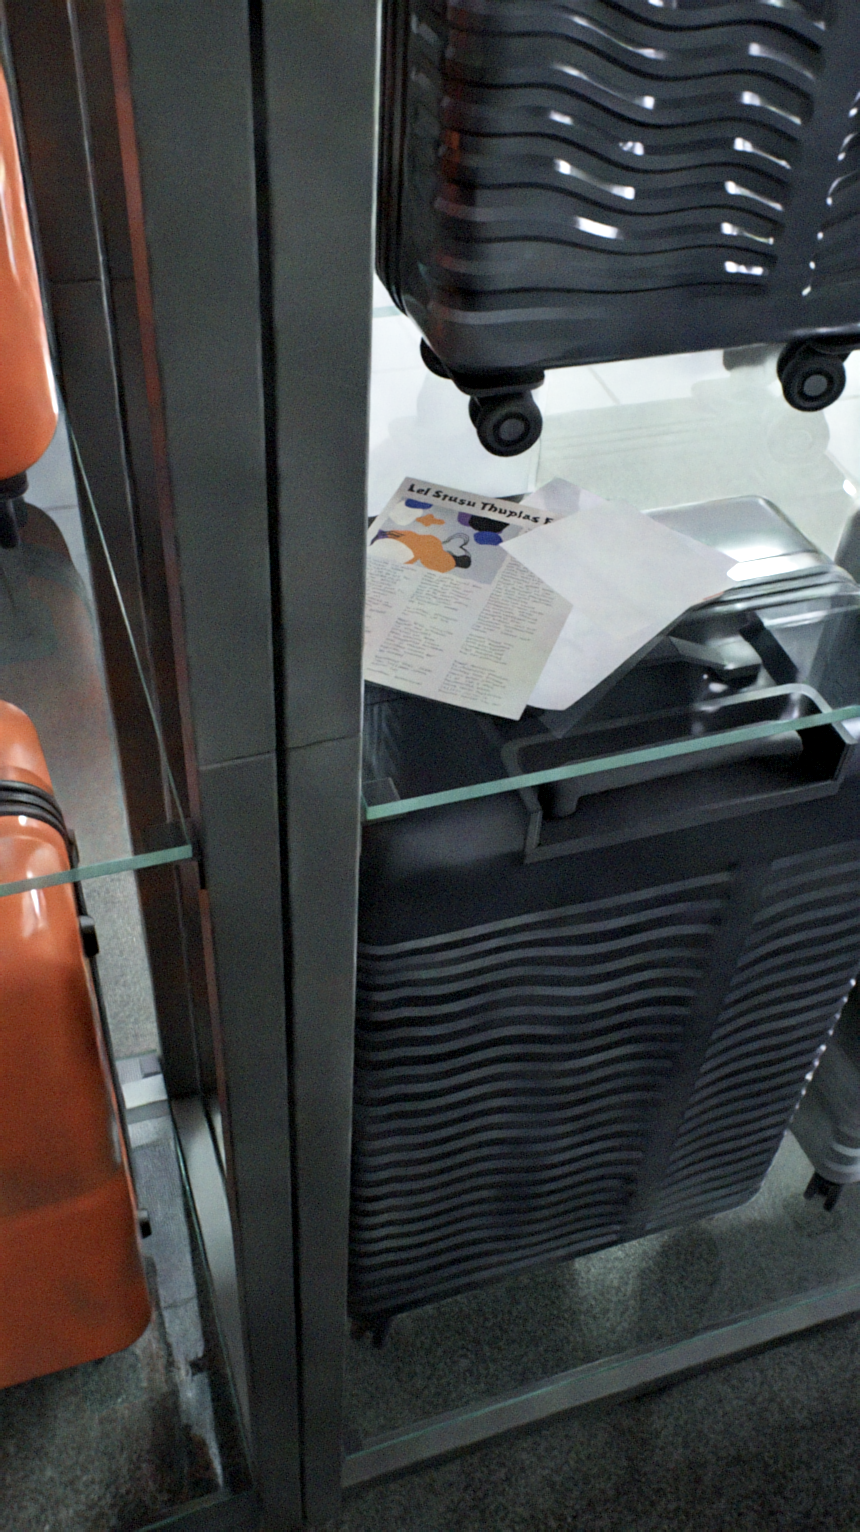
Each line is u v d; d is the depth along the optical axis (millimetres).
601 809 969
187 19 432
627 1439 1589
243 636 610
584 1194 1364
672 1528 1527
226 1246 1632
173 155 458
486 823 921
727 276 900
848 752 982
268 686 635
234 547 575
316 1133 931
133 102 444
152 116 448
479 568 880
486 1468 1559
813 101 835
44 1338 1305
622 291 885
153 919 1513
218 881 719
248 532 572
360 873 917
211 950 767
